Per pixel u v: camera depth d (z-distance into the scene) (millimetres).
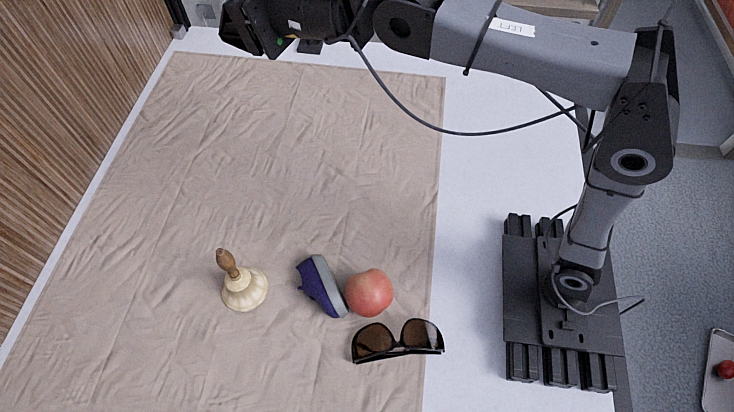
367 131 956
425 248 808
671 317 1581
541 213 848
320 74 1049
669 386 1455
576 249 558
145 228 829
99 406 664
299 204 858
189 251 804
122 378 686
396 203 859
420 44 415
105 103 901
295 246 810
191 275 779
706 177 1912
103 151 914
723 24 2294
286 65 1066
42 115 744
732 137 1926
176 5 1066
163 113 984
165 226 831
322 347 714
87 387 678
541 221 796
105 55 881
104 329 727
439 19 383
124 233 823
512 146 935
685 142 2017
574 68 359
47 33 730
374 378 689
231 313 743
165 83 1035
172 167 904
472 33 379
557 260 604
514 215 800
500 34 375
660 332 1552
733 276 1664
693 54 2346
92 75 852
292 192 872
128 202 860
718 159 1960
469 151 928
